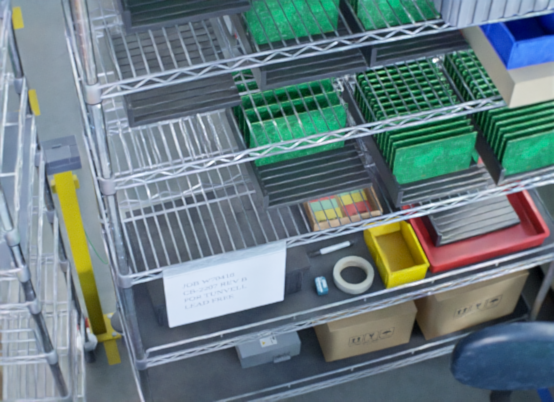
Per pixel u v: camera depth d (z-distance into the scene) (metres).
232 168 3.690
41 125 3.820
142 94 1.996
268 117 2.264
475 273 2.598
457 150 2.249
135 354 2.407
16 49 2.071
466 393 3.105
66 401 2.436
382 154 2.284
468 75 2.362
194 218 2.549
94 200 3.588
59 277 3.373
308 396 3.100
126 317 2.504
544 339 2.317
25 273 1.984
